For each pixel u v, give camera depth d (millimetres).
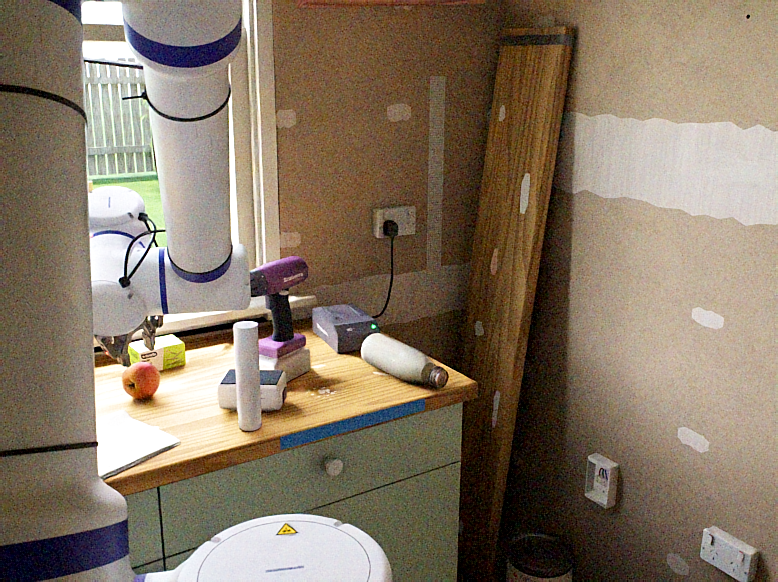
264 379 1395
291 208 1828
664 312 1732
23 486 524
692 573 1770
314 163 1833
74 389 564
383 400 1448
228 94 834
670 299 1713
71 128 602
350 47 1813
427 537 1604
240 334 1272
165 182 915
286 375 1515
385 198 1964
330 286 1936
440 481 1586
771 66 1445
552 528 2160
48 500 524
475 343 2107
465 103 2030
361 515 1493
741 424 1607
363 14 1812
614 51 1746
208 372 1574
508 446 2041
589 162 1853
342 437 1424
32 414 536
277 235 1822
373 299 2016
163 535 1272
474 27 1990
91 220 1141
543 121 1874
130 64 831
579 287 1941
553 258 2004
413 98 1940
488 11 2002
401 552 1574
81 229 598
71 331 570
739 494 1635
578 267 1934
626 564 1940
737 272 1565
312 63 1771
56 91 592
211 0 684
